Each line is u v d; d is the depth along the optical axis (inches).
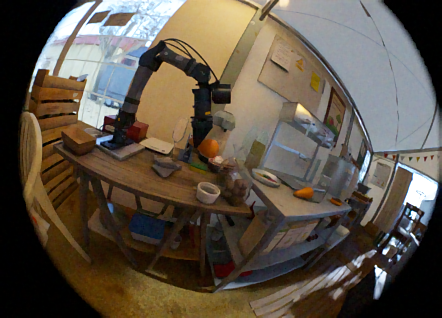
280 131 45.33
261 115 41.60
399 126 38.83
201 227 17.75
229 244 22.64
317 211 17.72
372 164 97.23
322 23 25.05
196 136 17.02
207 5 25.59
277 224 14.59
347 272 23.24
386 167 75.45
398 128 41.13
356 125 65.92
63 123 14.17
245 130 41.30
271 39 35.14
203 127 16.28
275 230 14.60
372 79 32.51
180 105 33.70
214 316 11.11
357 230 69.40
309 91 44.12
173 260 25.45
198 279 22.16
